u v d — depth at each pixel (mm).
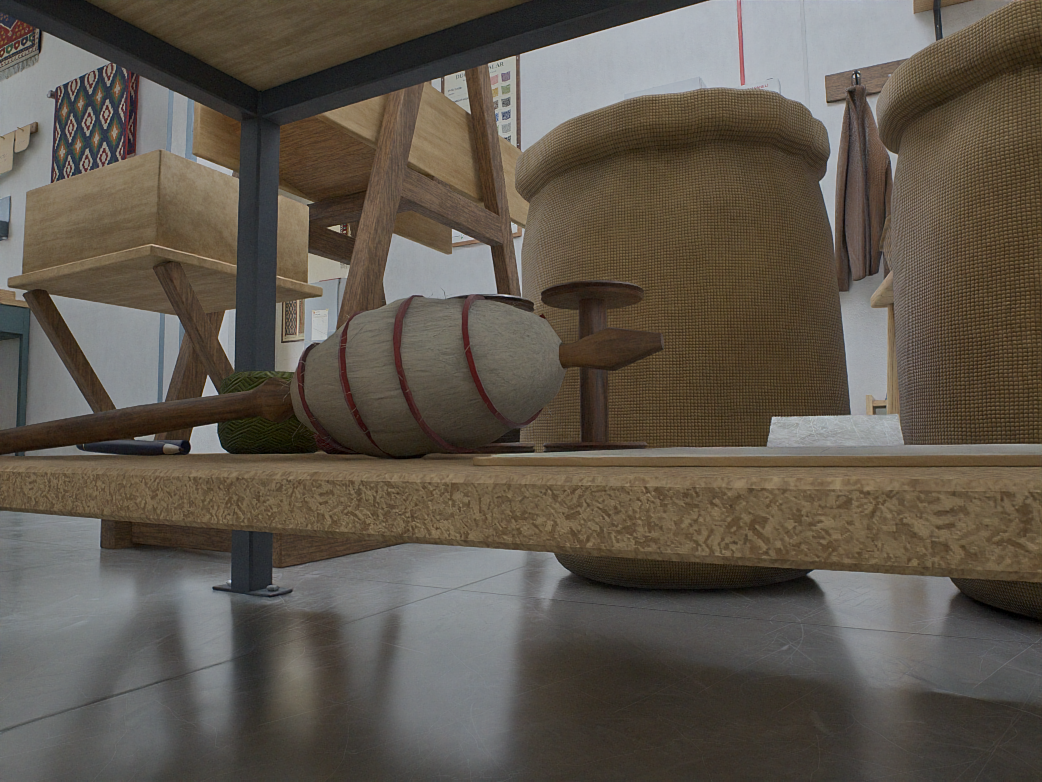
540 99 3467
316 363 379
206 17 708
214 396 444
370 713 451
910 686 484
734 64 3032
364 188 1508
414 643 612
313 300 7297
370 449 386
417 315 366
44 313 1061
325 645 607
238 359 844
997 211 634
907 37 2719
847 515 139
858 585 830
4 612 719
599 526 163
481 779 360
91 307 3156
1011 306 619
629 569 812
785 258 800
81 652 581
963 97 689
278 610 736
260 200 850
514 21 694
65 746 396
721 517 150
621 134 824
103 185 961
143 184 921
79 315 3197
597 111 845
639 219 818
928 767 362
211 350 956
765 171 809
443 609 739
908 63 725
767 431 775
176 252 912
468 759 383
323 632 649
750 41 3005
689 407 774
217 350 964
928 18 2687
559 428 839
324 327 7202
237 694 485
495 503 176
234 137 1388
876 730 412
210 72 795
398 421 357
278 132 879
